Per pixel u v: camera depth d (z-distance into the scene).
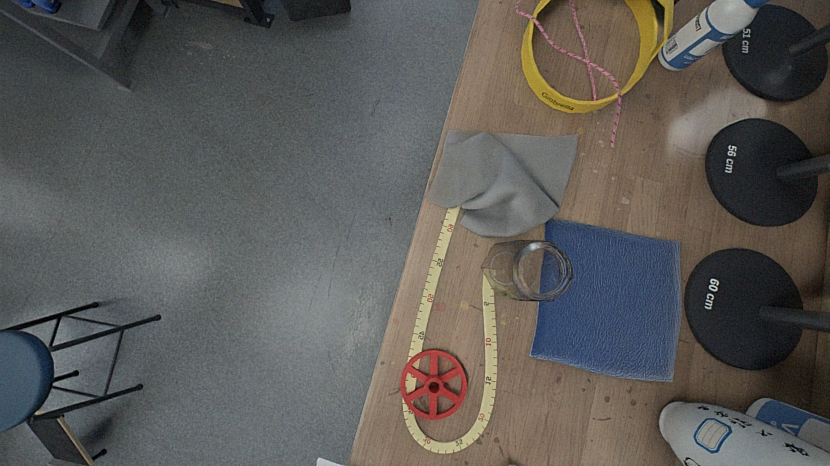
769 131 0.403
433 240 0.392
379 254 1.285
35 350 0.860
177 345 1.233
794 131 0.414
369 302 1.259
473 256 0.389
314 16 1.418
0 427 0.825
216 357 1.228
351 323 1.247
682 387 0.369
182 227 1.298
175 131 1.355
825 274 0.385
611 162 0.407
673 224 0.396
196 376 1.218
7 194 1.315
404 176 1.330
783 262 0.389
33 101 1.373
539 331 0.372
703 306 0.372
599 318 0.375
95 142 1.347
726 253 0.382
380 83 1.388
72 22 1.190
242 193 1.318
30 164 1.333
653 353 0.369
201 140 1.350
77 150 1.342
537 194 0.359
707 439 0.291
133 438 1.185
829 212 0.399
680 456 0.318
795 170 0.372
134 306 1.253
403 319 0.379
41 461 1.172
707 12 0.352
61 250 1.283
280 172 1.331
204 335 1.239
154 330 1.241
